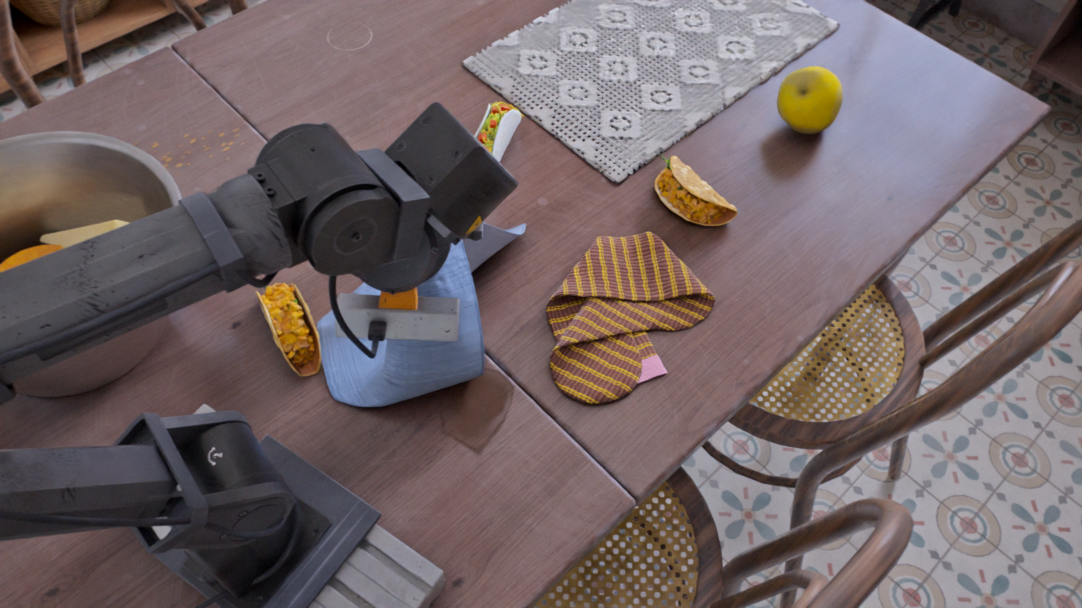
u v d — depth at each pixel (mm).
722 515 1585
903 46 1206
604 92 1124
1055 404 1752
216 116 1070
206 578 660
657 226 994
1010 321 1870
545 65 1149
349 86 1112
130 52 2269
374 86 1114
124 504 516
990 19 2480
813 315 929
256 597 683
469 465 811
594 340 888
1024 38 2437
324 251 447
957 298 1901
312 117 1076
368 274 486
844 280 959
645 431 840
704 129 1092
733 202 1020
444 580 733
